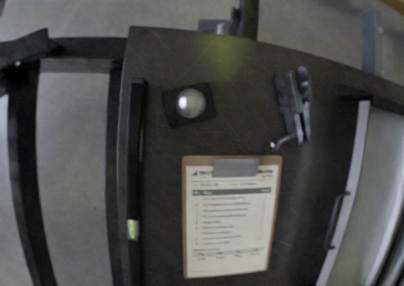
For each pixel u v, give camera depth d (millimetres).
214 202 460
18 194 494
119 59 411
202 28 897
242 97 440
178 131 430
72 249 991
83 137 927
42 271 560
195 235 465
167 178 441
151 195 440
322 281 436
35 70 500
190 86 409
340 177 512
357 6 1057
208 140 442
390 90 505
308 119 440
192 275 481
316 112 473
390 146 430
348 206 404
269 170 469
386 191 450
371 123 409
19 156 486
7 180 875
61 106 886
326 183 506
